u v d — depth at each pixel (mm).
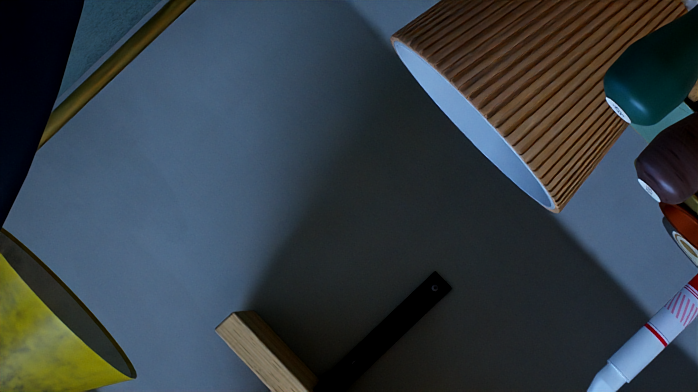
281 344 1383
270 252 1446
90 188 1452
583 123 710
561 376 1435
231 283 1445
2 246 929
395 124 1450
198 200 1450
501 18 708
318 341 1441
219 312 1444
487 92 696
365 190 1447
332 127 1451
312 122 1451
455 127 1449
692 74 563
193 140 1453
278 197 1448
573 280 1440
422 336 1439
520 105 698
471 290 1441
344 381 1315
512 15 707
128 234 1449
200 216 1449
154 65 1457
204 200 1450
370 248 1444
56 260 1449
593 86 707
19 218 1452
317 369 1440
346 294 1443
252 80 1455
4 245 931
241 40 1457
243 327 1243
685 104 915
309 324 1442
